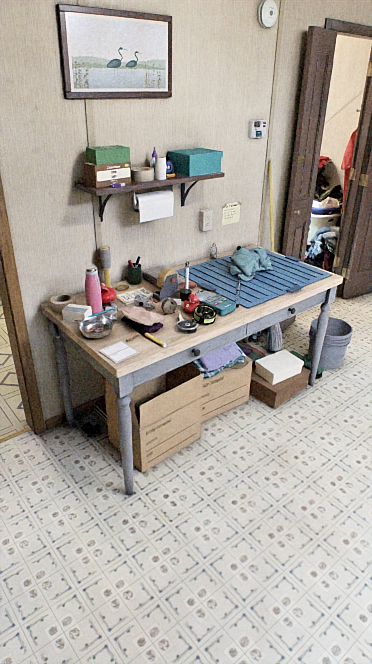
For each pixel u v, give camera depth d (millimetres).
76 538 1898
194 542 1894
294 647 1535
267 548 1874
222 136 2478
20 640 1535
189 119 2295
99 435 2455
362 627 1594
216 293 2297
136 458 2218
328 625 1600
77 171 2021
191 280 2438
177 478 2201
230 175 2632
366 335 3475
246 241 2954
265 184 2847
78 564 1794
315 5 2532
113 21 1839
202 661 1493
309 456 2344
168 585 1727
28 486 2135
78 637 1551
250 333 2224
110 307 2039
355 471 2256
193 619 1615
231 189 2682
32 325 2182
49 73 1779
